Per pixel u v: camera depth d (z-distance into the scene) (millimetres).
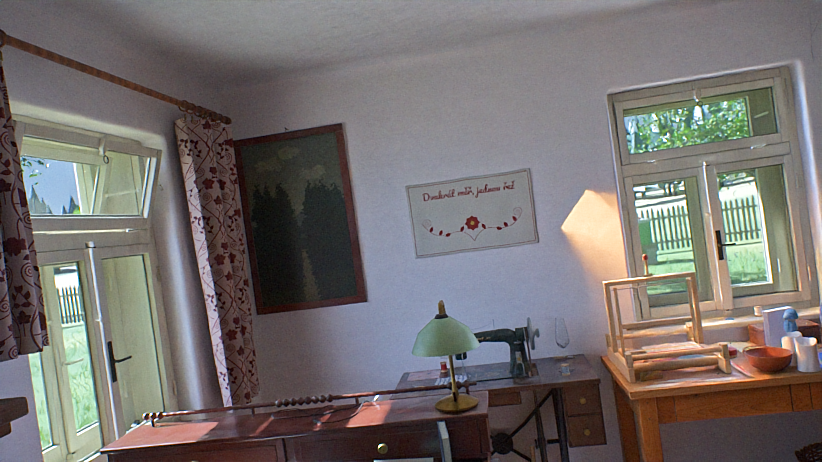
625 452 2882
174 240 2617
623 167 3055
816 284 2955
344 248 3124
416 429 1669
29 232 1648
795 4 2834
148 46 2438
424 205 3070
